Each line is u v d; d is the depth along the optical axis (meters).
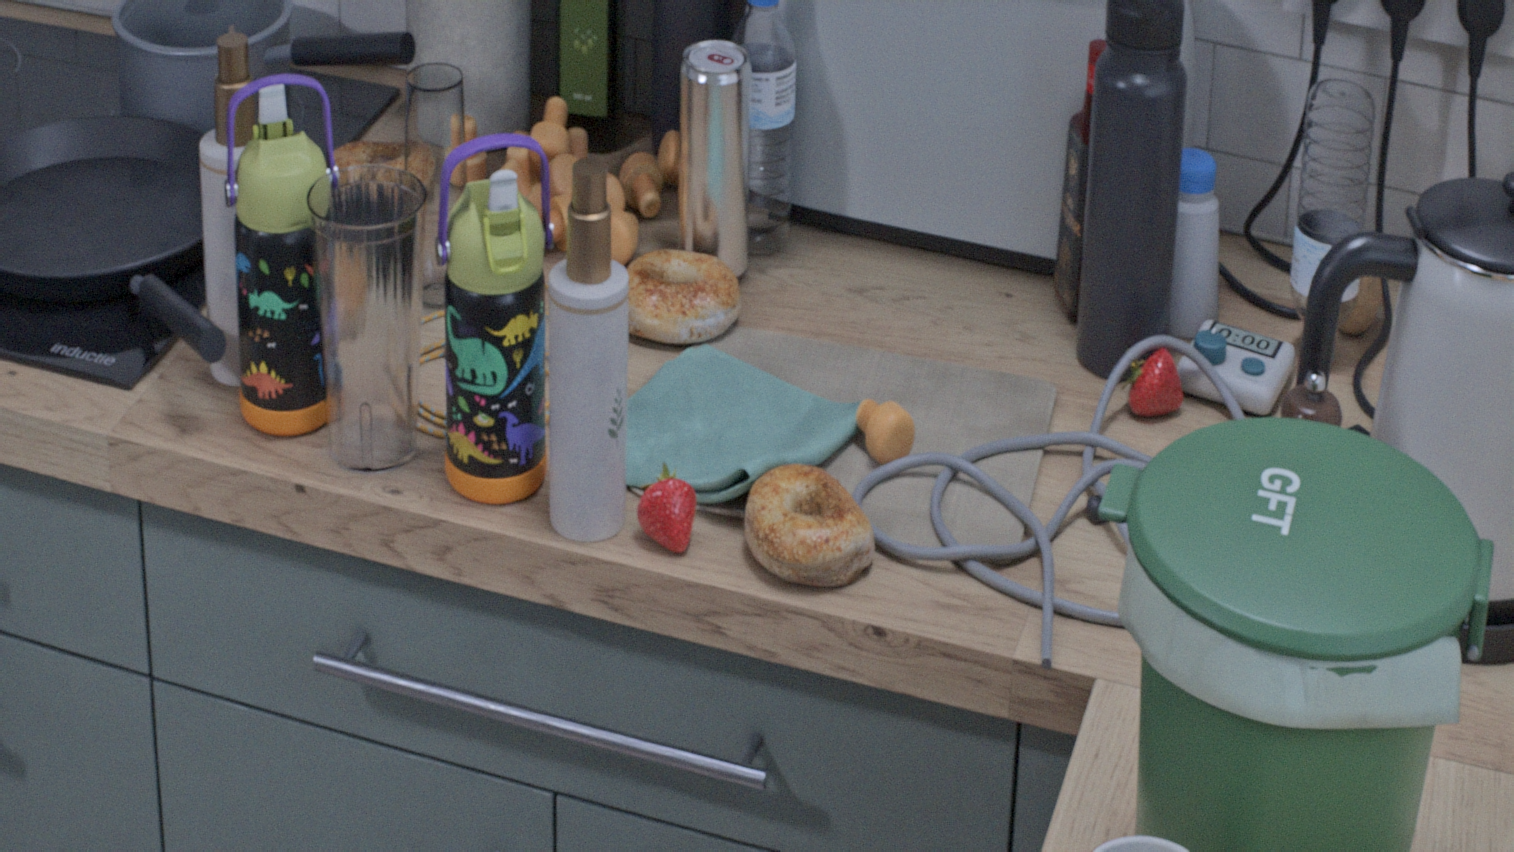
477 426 1.943
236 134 2.028
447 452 1.977
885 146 2.269
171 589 2.106
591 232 1.865
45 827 2.236
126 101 2.394
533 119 2.475
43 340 2.122
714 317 2.147
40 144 2.350
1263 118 2.303
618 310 1.882
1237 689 1.488
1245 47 2.287
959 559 1.914
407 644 2.049
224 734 2.137
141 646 2.135
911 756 1.939
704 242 2.213
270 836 2.156
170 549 2.093
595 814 2.044
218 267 2.055
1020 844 1.935
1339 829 1.526
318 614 2.067
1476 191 1.847
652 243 2.292
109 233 2.254
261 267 1.981
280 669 2.096
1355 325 2.191
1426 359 1.821
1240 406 2.099
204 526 2.075
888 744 1.942
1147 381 2.075
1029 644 1.853
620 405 1.911
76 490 2.105
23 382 2.082
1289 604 1.484
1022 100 2.217
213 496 2.012
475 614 2.019
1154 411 2.084
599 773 2.031
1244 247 2.325
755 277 2.251
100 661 2.161
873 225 2.295
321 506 1.982
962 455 2.018
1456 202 1.832
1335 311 1.836
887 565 1.923
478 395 1.935
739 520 1.963
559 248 2.277
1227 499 1.559
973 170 2.250
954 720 1.918
